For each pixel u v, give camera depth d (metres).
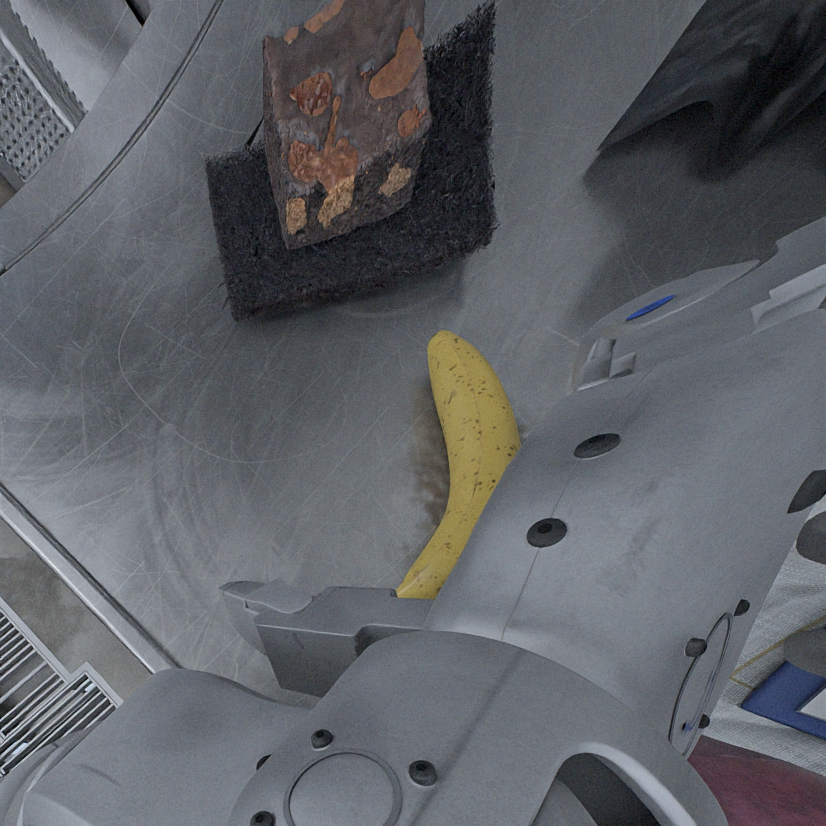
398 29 0.298
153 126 0.365
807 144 0.306
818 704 0.231
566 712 0.067
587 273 0.307
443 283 0.317
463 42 0.328
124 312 0.334
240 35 0.370
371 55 0.297
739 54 0.306
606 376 0.132
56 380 0.323
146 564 0.283
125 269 0.343
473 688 0.070
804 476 0.091
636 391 0.102
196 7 0.378
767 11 0.311
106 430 0.310
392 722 0.069
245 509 0.287
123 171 0.360
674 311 0.137
